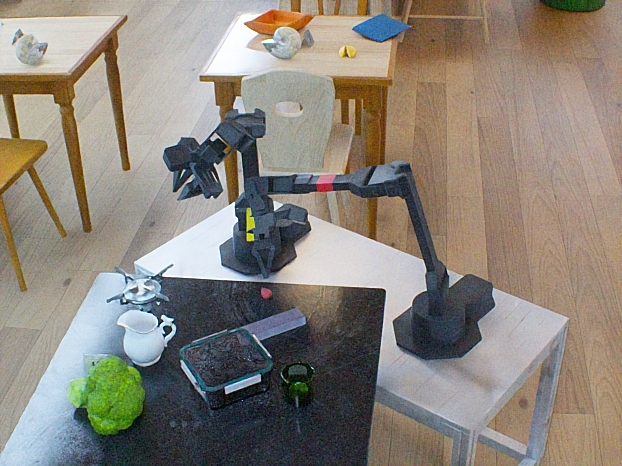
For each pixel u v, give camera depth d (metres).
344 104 3.917
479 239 3.607
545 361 2.219
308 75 2.946
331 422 1.711
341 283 2.319
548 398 2.266
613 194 3.882
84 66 3.588
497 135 4.404
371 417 1.719
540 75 5.055
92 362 1.816
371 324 1.966
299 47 3.296
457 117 4.591
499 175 4.055
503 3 6.199
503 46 5.461
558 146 4.289
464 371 2.011
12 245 3.315
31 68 3.367
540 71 5.106
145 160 4.288
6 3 6.658
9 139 3.510
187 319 2.001
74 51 3.501
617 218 3.710
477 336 2.101
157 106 4.826
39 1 6.643
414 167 4.142
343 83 3.168
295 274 2.360
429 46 5.478
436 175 4.071
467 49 5.423
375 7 4.990
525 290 3.301
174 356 1.892
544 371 2.235
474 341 2.086
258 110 2.182
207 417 1.731
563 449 2.605
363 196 1.938
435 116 4.607
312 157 3.177
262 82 2.981
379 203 3.874
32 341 3.127
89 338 1.950
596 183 3.970
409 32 5.702
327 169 3.196
